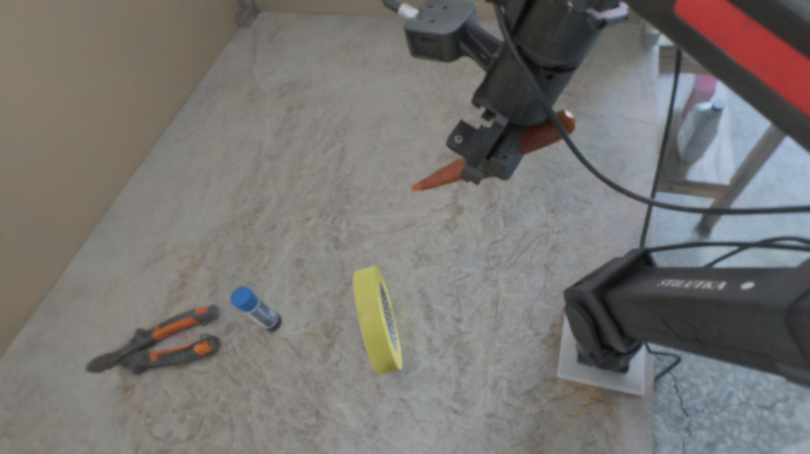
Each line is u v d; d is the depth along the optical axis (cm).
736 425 123.2
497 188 66.5
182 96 87.2
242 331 60.4
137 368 57.9
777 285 24.7
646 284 35.4
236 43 96.0
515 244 61.2
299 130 79.1
